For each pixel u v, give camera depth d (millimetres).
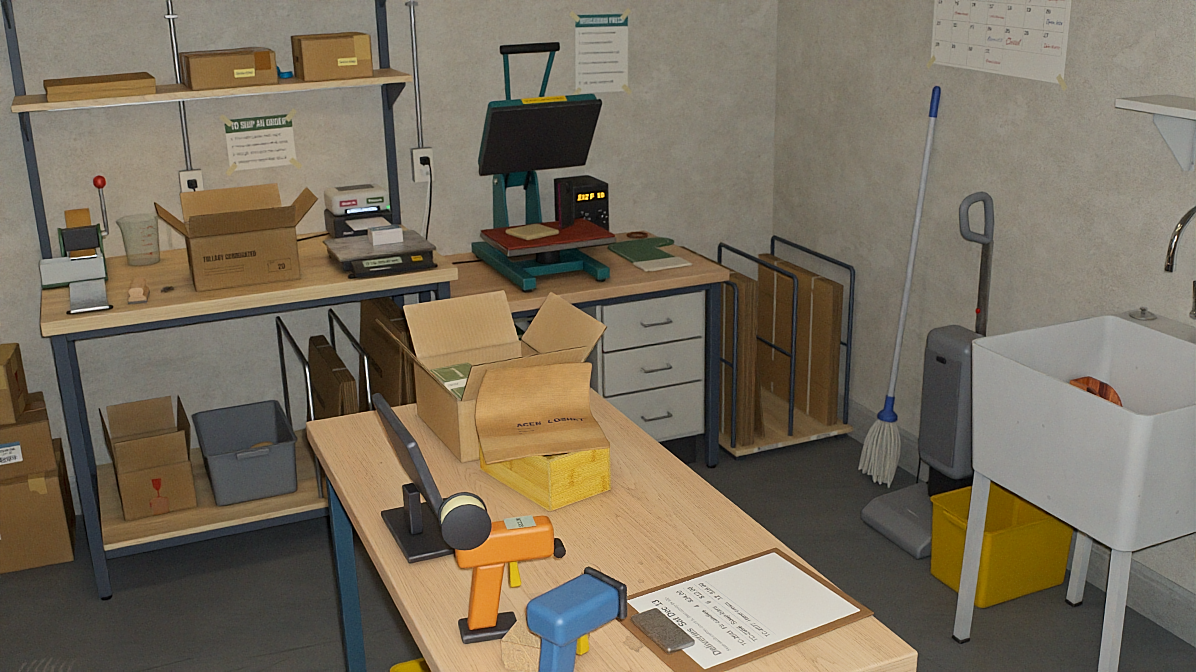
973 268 3742
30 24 3521
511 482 2088
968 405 3561
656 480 2114
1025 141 3447
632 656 1597
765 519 3879
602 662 1585
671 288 3939
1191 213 2707
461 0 4039
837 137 4313
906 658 1584
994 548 3264
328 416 3793
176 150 3802
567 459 2001
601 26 4270
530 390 2172
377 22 3918
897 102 3965
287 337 3802
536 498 2031
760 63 4582
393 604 3425
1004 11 3439
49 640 3262
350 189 3949
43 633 3296
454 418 2189
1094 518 2625
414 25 3975
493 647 1624
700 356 4115
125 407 3771
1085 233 3288
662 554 1860
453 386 2315
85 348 3863
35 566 3650
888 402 4041
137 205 3801
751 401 4271
